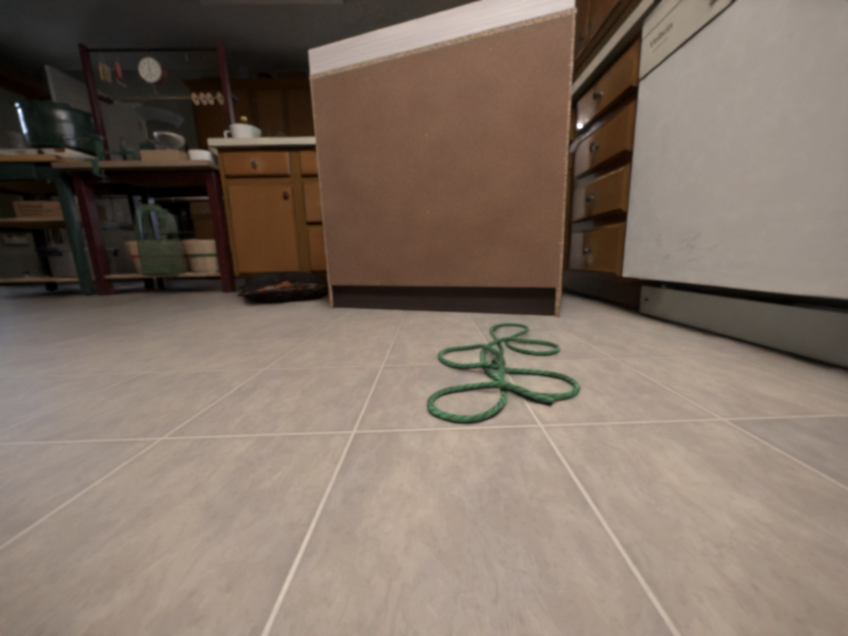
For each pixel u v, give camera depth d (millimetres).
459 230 1057
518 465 305
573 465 303
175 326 1002
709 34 686
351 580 200
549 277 992
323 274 1997
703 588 190
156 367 614
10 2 2695
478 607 183
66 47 3269
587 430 363
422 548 221
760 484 273
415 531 234
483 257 1048
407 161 1071
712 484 275
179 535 236
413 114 1035
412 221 1105
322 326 953
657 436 348
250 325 991
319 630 173
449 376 535
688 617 175
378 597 189
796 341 595
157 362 645
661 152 836
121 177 1901
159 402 460
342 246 1216
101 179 1900
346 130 1121
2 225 2118
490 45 925
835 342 537
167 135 2264
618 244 1052
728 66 645
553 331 828
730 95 642
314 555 217
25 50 3301
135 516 254
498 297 1077
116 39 3169
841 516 239
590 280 1471
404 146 1064
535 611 180
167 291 2216
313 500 267
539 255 990
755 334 670
